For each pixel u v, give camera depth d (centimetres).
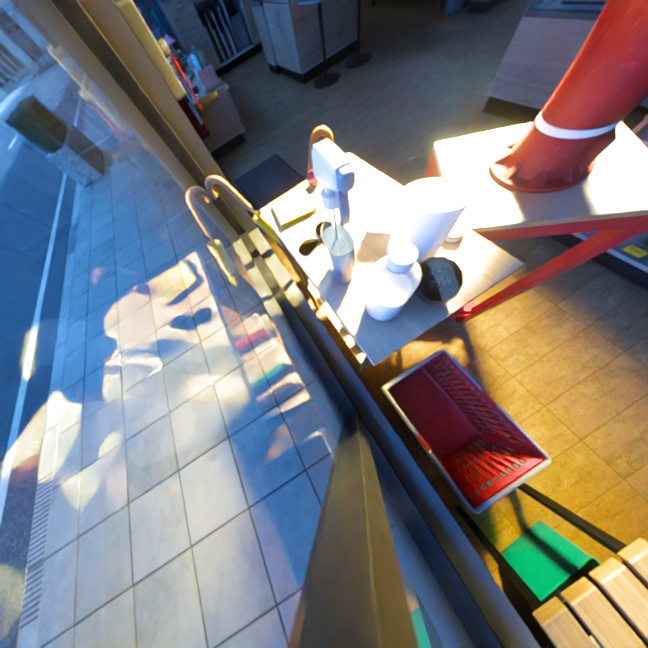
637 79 26.4
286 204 48.9
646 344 81.0
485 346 94.4
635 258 84.5
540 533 66.1
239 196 65.8
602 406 77.1
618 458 71.0
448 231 26.3
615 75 26.8
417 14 258.8
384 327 32.4
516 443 59.0
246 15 316.8
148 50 54.5
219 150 229.3
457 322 101.2
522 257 106.3
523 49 123.3
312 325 71.5
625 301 88.3
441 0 242.9
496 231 40.4
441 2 243.8
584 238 93.4
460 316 91.4
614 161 38.0
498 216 39.4
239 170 212.8
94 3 39.2
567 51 111.1
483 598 39.3
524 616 62.9
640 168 36.3
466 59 191.7
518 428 55.0
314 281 39.3
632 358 80.4
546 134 34.7
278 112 244.7
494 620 38.0
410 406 82.2
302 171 184.6
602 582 37.9
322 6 214.3
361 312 34.3
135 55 45.8
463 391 69.1
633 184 35.5
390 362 101.7
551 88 122.6
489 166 43.9
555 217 36.5
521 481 50.7
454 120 161.7
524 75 128.7
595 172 38.1
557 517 69.1
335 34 236.3
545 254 104.1
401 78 206.7
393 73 214.6
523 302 97.8
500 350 92.3
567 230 38.9
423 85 192.1
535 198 39.0
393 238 31.4
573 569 54.4
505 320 96.6
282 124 230.1
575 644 36.1
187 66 255.9
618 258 89.9
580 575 61.0
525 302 97.6
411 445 86.5
